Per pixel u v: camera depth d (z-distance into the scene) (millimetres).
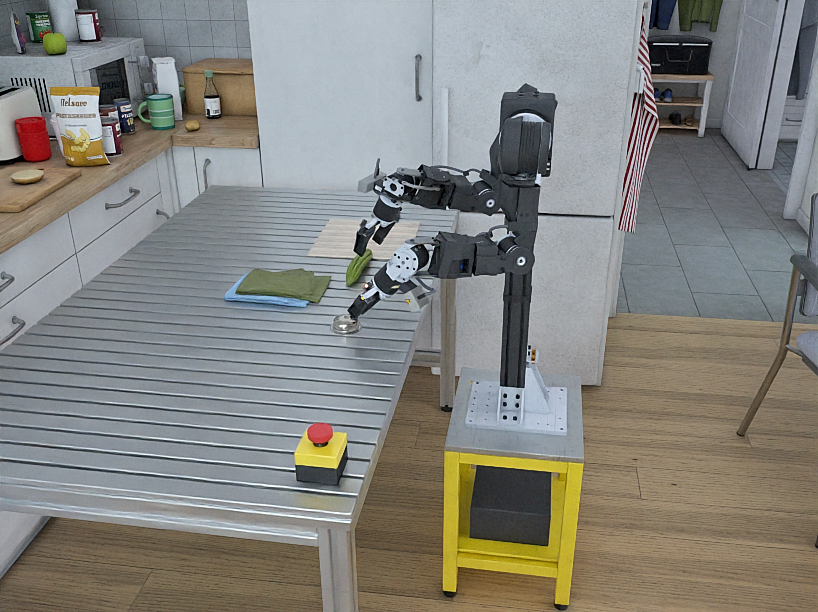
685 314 3522
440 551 2229
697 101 6247
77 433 1412
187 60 3274
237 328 1758
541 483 2096
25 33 2930
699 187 5131
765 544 2245
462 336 2908
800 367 3110
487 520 2023
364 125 2696
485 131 2573
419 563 2188
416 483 2494
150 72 3319
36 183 2221
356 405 1475
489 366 2946
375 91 2641
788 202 4552
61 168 2350
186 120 2960
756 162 5501
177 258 2107
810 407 2859
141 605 2061
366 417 1440
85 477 1292
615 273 3413
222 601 2071
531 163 1537
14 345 1688
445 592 2077
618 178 2588
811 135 4378
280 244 2191
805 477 2508
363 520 2344
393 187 1845
